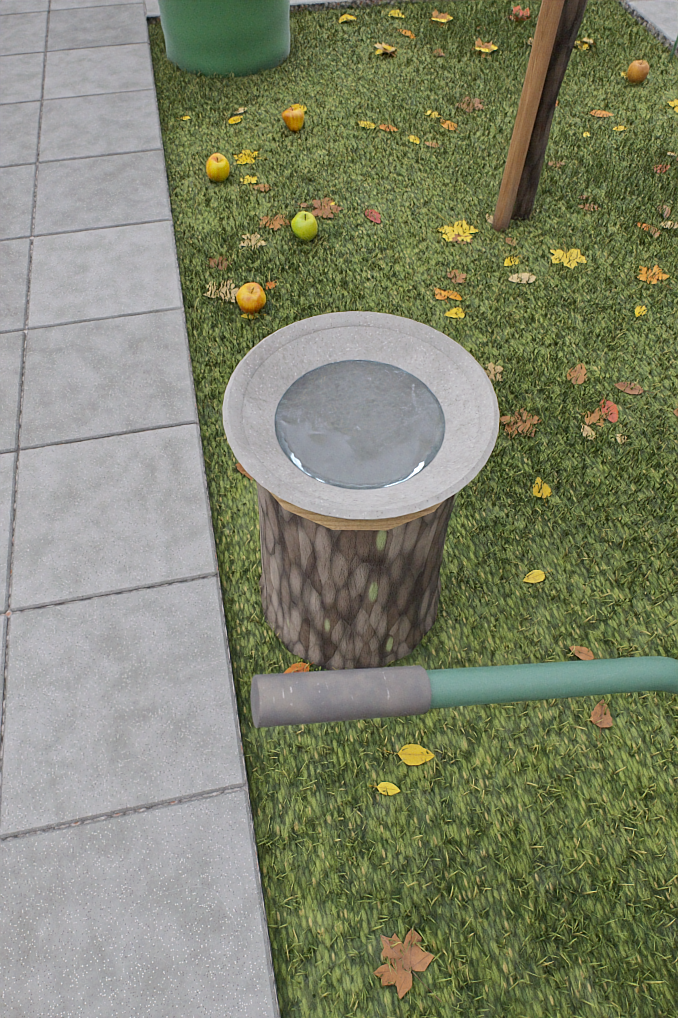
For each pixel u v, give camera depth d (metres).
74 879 0.875
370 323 0.845
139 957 0.828
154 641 1.061
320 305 1.552
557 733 1.015
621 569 1.174
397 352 0.840
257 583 1.152
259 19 2.073
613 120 2.027
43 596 1.102
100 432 1.297
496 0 2.524
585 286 1.601
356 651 1.024
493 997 0.832
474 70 2.211
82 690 1.016
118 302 1.510
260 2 2.038
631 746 1.005
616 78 2.204
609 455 1.315
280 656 1.080
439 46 2.321
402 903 0.889
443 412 0.798
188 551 1.152
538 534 1.212
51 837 0.903
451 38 2.359
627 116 2.062
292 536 0.807
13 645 1.055
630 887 0.901
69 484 1.228
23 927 0.844
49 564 1.135
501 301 1.567
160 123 2.009
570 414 1.373
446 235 1.701
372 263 1.641
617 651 1.089
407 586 0.901
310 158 1.883
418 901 0.890
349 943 0.863
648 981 0.831
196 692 1.016
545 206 1.785
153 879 0.876
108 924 0.847
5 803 0.926
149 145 1.882
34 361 1.403
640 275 1.622
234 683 1.052
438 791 0.968
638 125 2.031
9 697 1.009
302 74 2.193
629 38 2.358
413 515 0.755
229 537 1.203
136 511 1.196
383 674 0.488
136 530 1.174
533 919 0.880
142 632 1.069
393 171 1.871
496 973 0.846
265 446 0.752
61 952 0.830
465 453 0.738
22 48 2.227
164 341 1.439
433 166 1.888
